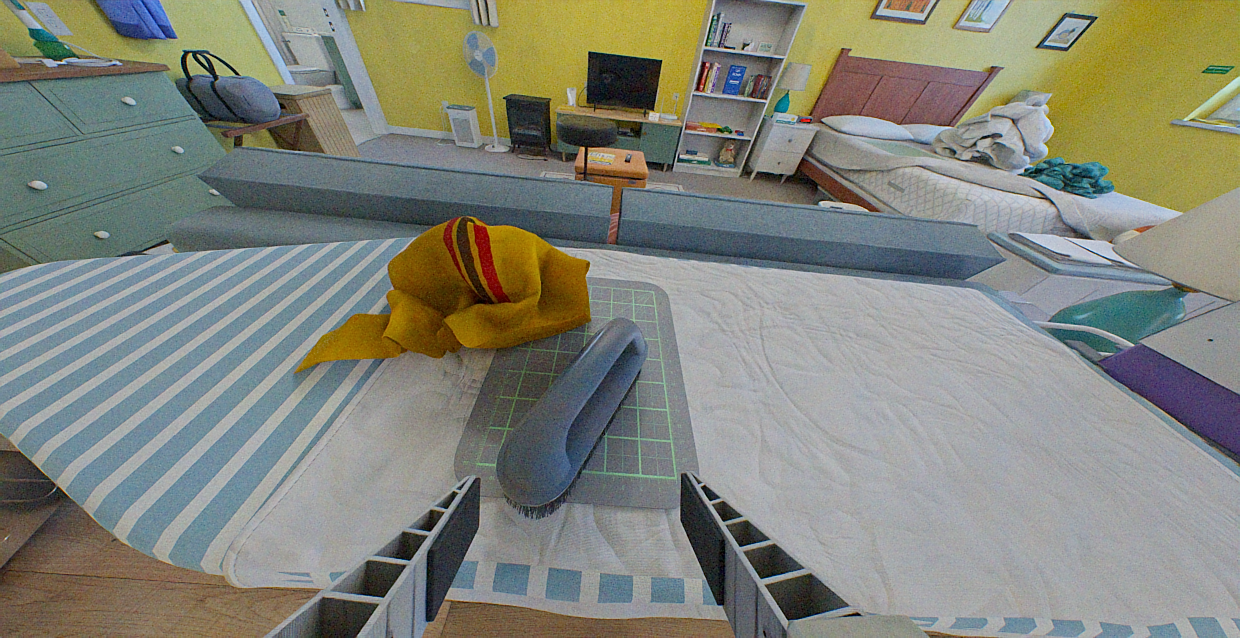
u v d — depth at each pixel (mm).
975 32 2702
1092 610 172
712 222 617
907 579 173
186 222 545
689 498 101
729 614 76
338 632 60
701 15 2714
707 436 228
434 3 2739
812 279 402
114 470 181
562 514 183
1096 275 1500
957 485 217
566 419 161
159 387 220
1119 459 244
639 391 249
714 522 86
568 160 3376
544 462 152
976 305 392
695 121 3287
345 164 631
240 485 181
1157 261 633
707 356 286
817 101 3085
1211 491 231
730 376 272
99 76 1304
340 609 60
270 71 2290
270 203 629
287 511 171
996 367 311
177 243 540
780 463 218
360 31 2914
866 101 3066
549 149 3495
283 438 202
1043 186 1799
